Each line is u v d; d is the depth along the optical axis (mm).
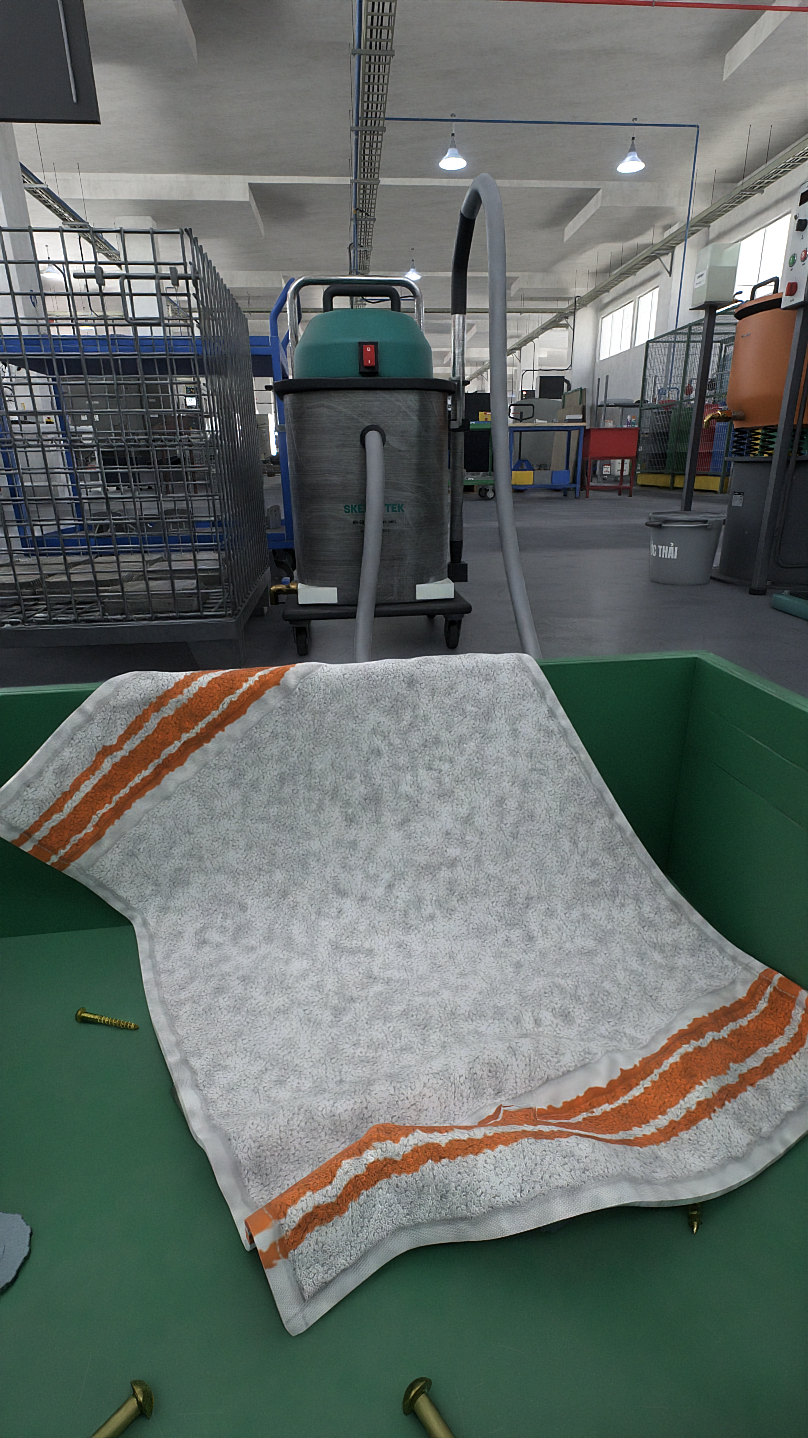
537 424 7600
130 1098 348
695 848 484
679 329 9204
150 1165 315
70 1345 251
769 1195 298
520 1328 254
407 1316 258
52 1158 319
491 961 432
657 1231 285
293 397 1501
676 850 511
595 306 23478
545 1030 377
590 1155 275
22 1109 343
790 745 377
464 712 446
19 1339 253
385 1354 247
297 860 464
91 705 412
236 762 440
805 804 368
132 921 471
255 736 435
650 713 477
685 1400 234
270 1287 251
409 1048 369
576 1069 340
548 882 459
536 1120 302
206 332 1276
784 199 13490
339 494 1538
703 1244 280
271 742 438
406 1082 323
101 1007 407
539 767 457
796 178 13110
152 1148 323
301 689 429
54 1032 390
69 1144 325
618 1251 278
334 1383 240
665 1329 253
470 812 457
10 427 1255
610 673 462
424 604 1636
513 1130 287
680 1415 230
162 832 453
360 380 1443
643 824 510
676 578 2505
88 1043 382
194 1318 258
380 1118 316
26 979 430
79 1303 264
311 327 1518
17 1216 291
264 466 21393
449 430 1691
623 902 456
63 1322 258
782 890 392
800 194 1959
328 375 1493
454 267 1572
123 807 440
